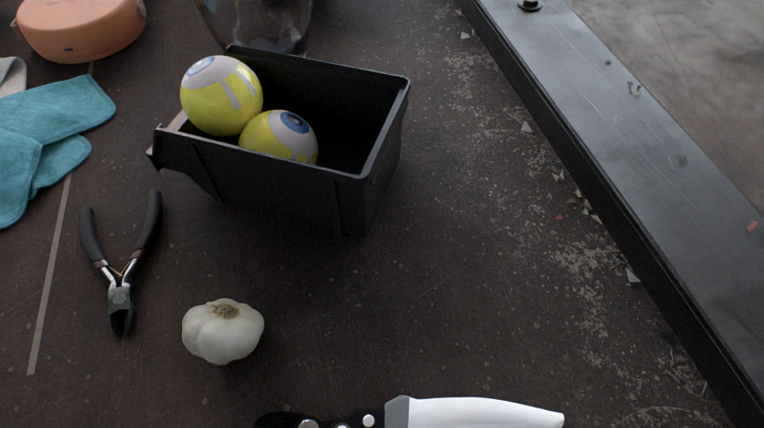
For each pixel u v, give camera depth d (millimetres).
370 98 360
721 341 263
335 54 493
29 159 390
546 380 286
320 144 408
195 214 371
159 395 287
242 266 341
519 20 460
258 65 372
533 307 316
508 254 341
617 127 367
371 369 294
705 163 342
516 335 304
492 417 259
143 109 449
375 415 265
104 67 491
